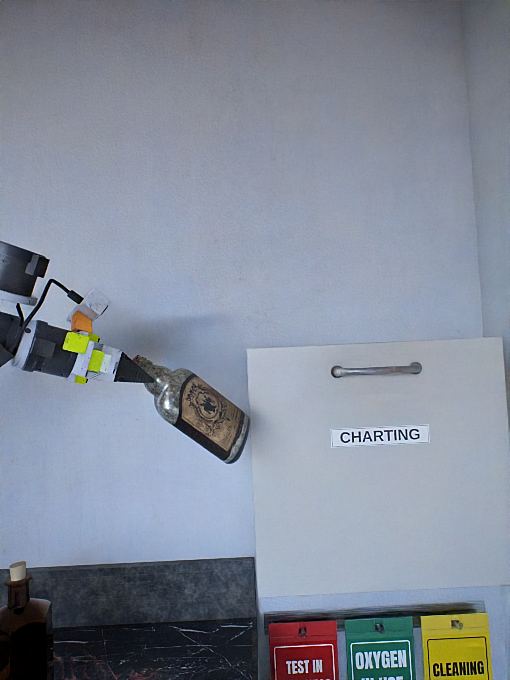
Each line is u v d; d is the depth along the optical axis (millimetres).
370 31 876
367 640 798
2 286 483
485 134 812
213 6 876
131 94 869
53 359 522
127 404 845
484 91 809
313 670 795
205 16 876
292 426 735
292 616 825
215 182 863
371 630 799
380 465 733
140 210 860
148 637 764
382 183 864
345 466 733
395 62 873
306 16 876
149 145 865
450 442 735
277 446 734
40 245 857
